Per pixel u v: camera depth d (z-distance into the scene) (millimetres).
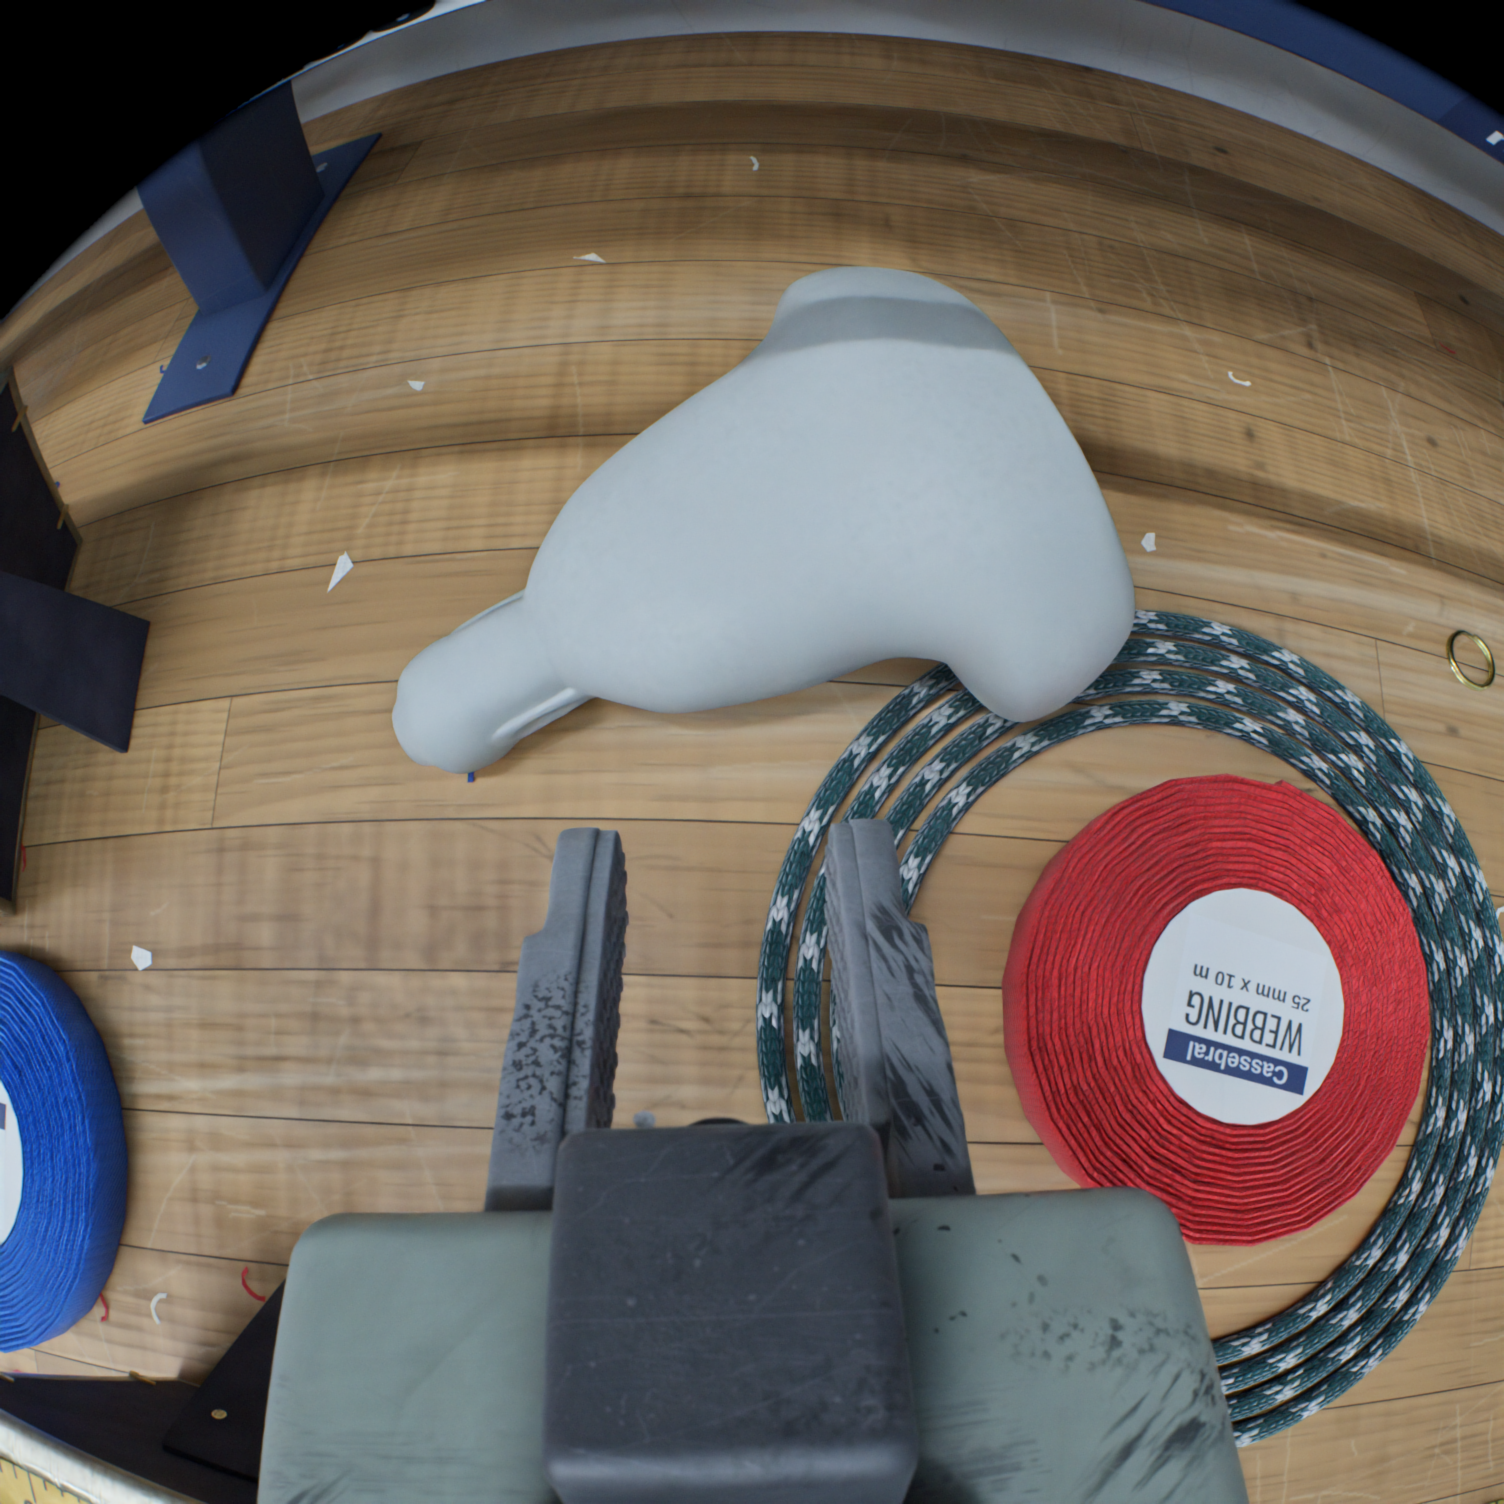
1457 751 332
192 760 283
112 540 275
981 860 312
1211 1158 295
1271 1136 297
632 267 297
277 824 287
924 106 310
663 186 298
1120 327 318
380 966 292
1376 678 328
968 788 303
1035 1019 287
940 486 222
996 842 312
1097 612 241
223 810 285
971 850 311
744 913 304
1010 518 225
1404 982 302
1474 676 334
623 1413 82
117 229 252
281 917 288
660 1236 93
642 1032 301
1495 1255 334
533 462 295
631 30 283
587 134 293
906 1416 85
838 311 222
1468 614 334
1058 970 288
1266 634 323
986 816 312
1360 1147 301
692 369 300
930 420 219
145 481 276
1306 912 298
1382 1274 320
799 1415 83
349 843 290
